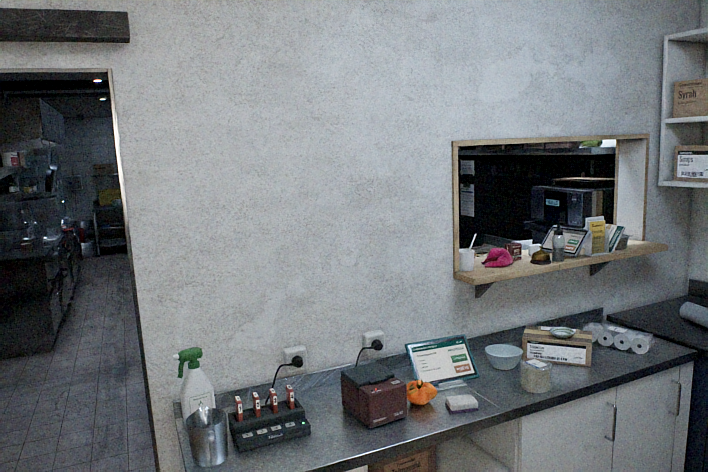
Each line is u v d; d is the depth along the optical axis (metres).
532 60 2.183
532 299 2.363
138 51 1.586
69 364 4.609
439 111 2.036
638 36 2.412
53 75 1.548
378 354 2.076
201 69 1.666
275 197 1.822
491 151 3.981
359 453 1.523
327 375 1.975
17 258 4.781
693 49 2.513
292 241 1.869
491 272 2.124
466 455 1.942
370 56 1.891
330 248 1.931
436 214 2.095
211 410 1.571
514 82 2.161
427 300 2.134
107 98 9.968
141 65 1.595
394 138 1.975
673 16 2.490
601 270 2.518
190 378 1.664
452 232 2.138
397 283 2.066
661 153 2.531
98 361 4.655
